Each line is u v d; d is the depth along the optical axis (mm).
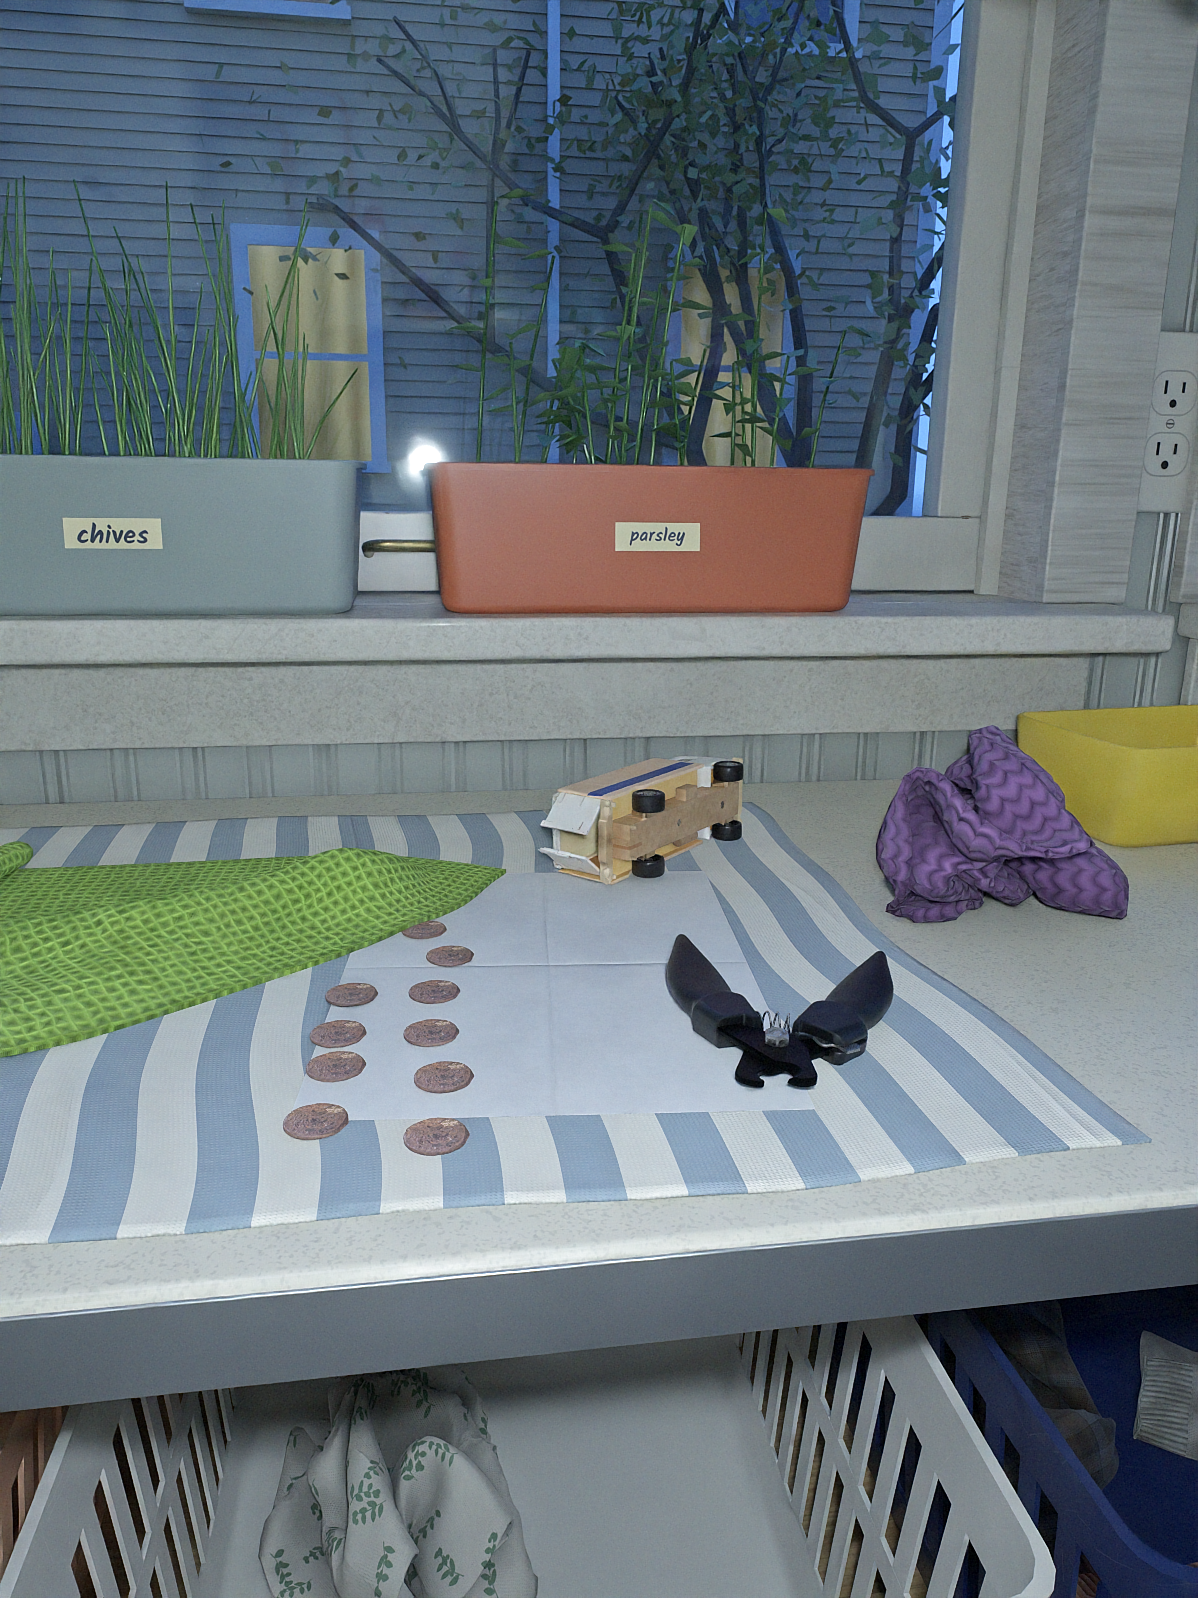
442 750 749
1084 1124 364
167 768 724
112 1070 389
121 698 697
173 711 704
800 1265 314
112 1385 289
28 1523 428
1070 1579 477
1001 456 812
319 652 639
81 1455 475
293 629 633
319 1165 337
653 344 657
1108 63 692
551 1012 437
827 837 666
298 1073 390
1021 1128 361
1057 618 705
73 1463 466
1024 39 754
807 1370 654
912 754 804
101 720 698
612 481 653
